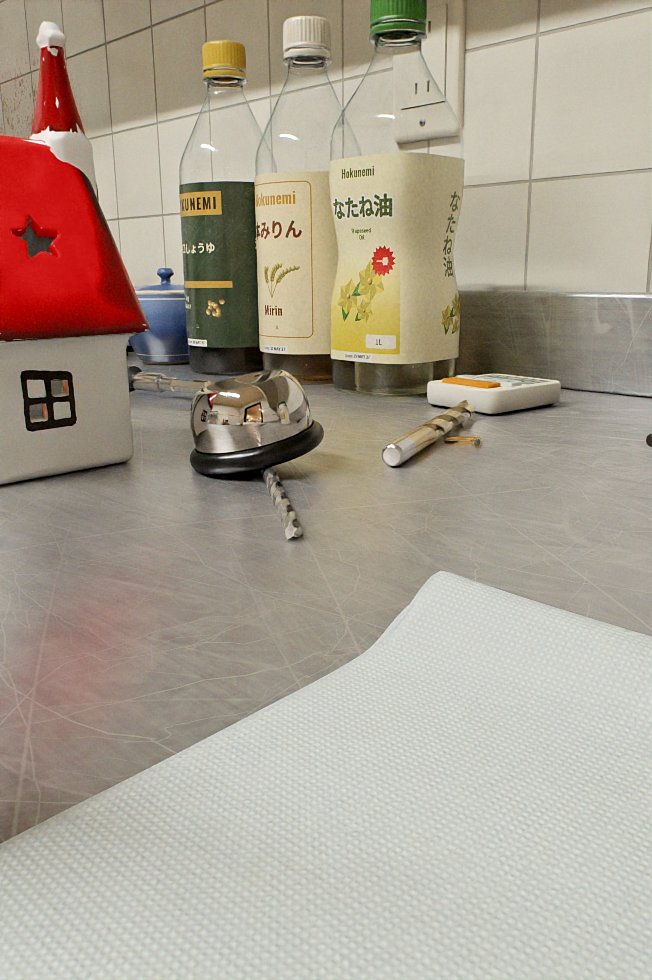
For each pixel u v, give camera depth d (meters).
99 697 0.180
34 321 0.346
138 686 0.184
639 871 0.118
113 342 0.379
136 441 0.447
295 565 0.258
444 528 0.293
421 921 0.110
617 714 0.156
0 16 1.171
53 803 0.144
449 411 0.464
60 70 0.389
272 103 0.817
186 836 0.127
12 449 0.355
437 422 0.436
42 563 0.263
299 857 0.122
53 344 0.358
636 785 0.138
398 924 0.109
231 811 0.133
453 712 0.161
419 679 0.174
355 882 0.117
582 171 0.603
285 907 0.113
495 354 0.654
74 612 0.225
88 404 0.376
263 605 0.228
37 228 0.368
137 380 0.601
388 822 0.129
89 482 0.362
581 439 0.440
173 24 0.902
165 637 0.209
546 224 0.631
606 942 0.106
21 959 0.105
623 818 0.130
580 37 0.585
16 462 0.358
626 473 0.367
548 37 0.602
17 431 0.355
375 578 0.247
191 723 0.169
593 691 0.162
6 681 0.187
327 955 0.105
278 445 0.358
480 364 0.666
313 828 0.128
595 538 0.281
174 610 0.225
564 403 0.554
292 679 0.187
